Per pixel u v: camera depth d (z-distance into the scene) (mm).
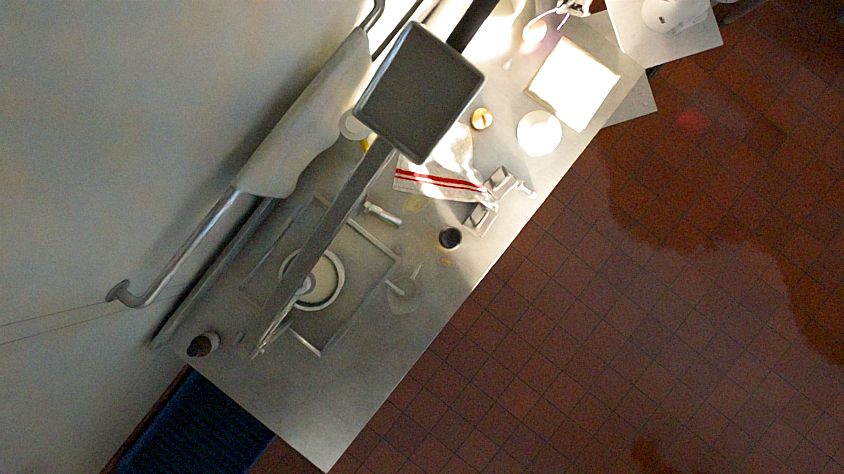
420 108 629
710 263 2224
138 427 2094
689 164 2230
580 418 2215
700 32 1604
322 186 1407
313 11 850
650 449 2213
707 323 2221
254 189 1003
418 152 653
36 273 670
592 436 2214
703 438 2214
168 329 1323
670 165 2230
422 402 2216
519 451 2213
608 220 2227
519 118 1410
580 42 1413
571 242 2225
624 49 1603
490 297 2222
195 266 1273
